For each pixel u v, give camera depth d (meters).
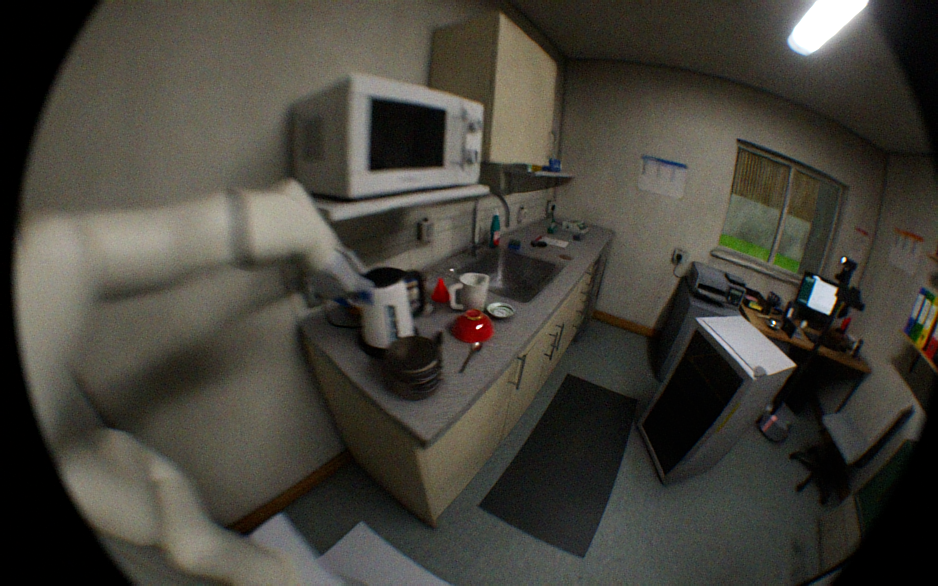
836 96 0.492
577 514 0.954
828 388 0.987
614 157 2.118
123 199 0.256
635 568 0.625
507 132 0.989
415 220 1.186
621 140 2.030
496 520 0.950
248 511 0.625
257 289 0.668
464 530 0.895
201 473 0.470
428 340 0.666
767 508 0.607
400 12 0.718
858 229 0.800
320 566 0.266
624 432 1.411
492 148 0.940
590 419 1.533
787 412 1.062
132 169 0.258
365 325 0.710
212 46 0.311
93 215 0.066
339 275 0.392
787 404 1.230
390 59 0.790
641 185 2.060
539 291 1.164
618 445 1.326
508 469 1.221
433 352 0.626
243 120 0.486
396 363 0.578
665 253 2.105
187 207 0.160
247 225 0.206
